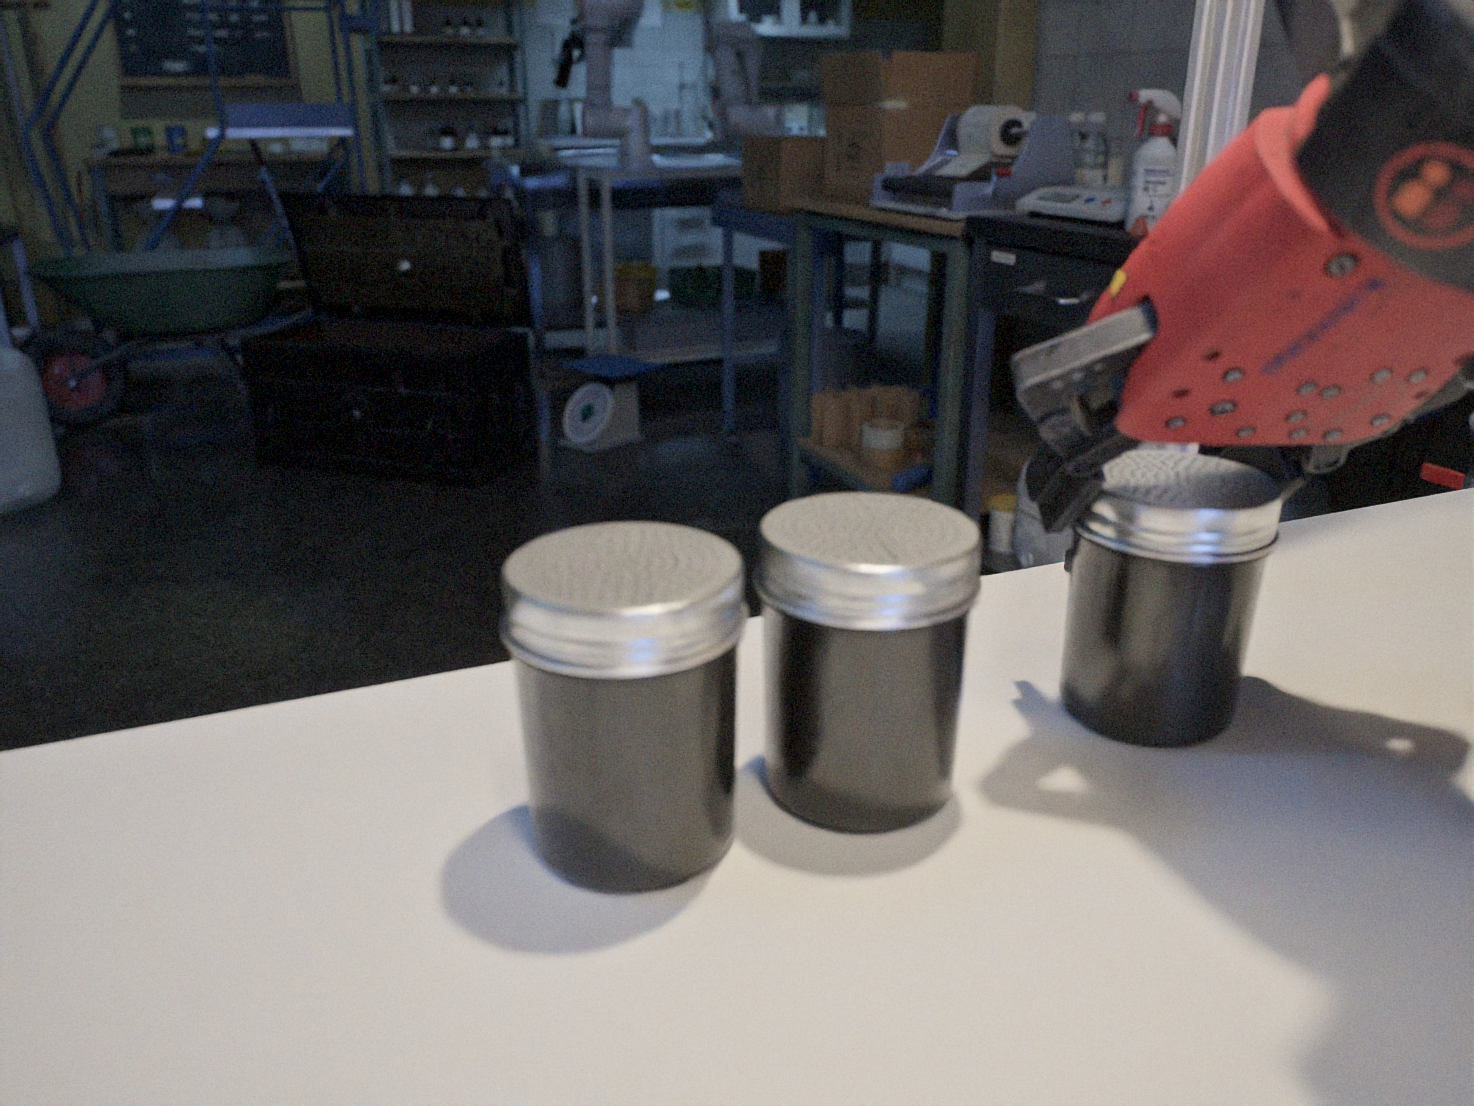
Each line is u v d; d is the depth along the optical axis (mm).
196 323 3922
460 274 3548
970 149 2447
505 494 3357
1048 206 2087
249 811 378
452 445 3401
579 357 5181
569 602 305
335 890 340
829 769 357
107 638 2447
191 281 3829
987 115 2380
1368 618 521
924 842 362
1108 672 411
